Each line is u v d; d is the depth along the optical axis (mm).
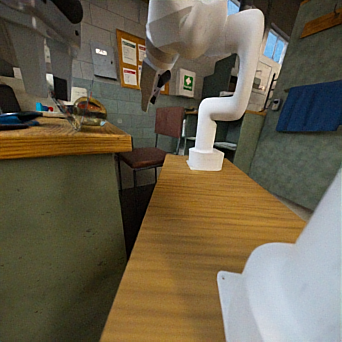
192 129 2281
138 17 1794
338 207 64
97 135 196
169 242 214
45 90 169
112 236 298
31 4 127
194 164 554
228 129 1974
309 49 1126
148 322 129
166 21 219
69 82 208
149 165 923
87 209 247
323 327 66
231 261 191
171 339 120
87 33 1616
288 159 1363
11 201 188
